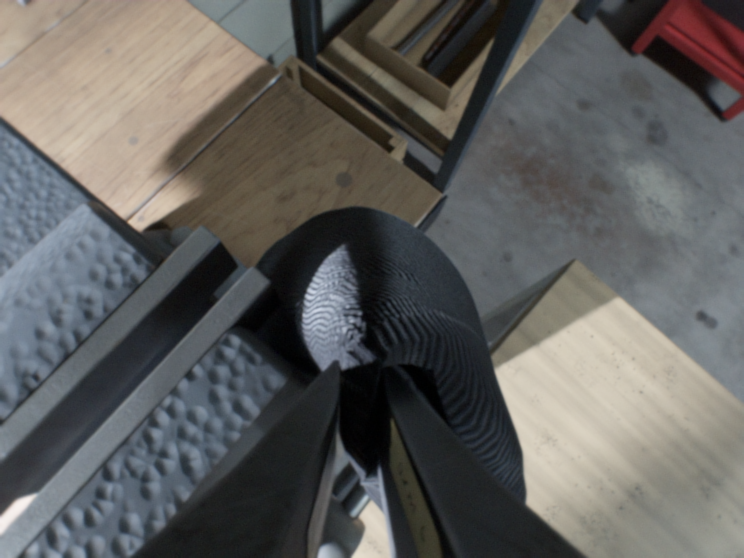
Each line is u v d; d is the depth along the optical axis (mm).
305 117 366
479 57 1165
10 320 128
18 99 353
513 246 1323
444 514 54
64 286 132
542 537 52
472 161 1383
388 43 1243
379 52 1183
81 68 364
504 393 335
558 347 346
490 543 50
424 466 62
